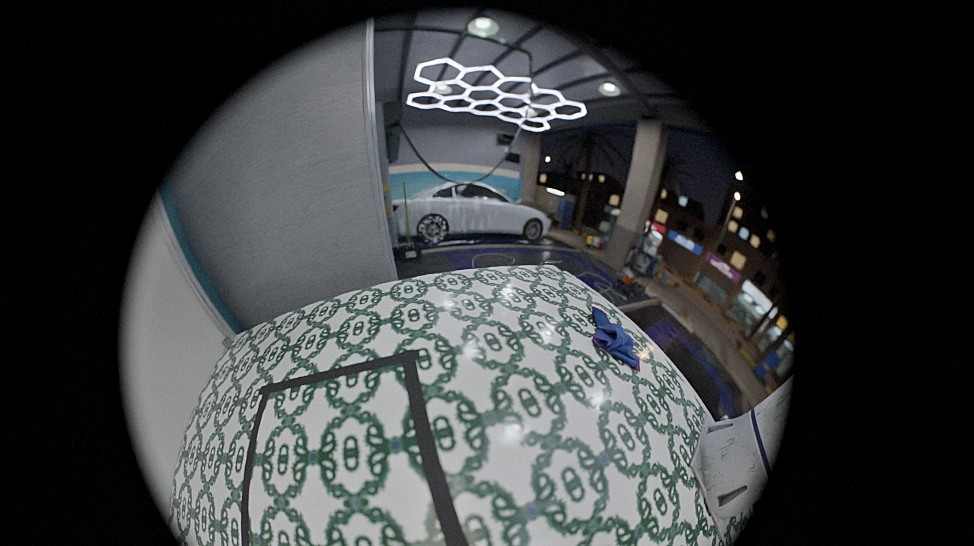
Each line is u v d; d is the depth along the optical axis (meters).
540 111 2.231
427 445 0.182
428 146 3.510
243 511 0.070
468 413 0.210
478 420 0.204
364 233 0.457
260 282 0.387
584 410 0.202
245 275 0.337
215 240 0.189
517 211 3.395
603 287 2.343
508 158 4.218
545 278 0.493
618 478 0.130
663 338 1.471
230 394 0.191
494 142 3.714
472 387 0.236
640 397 0.203
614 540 0.078
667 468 0.112
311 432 0.178
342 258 0.485
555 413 0.204
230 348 0.290
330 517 0.111
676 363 1.160
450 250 3.165
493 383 0.240
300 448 0.160
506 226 3.666
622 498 0.111
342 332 0.318
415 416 0.207
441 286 0.435
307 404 0.206
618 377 0.235
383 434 0.189
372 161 0.303
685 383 0.202
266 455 0.139
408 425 0.199
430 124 2.908
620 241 2.958
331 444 0.172
